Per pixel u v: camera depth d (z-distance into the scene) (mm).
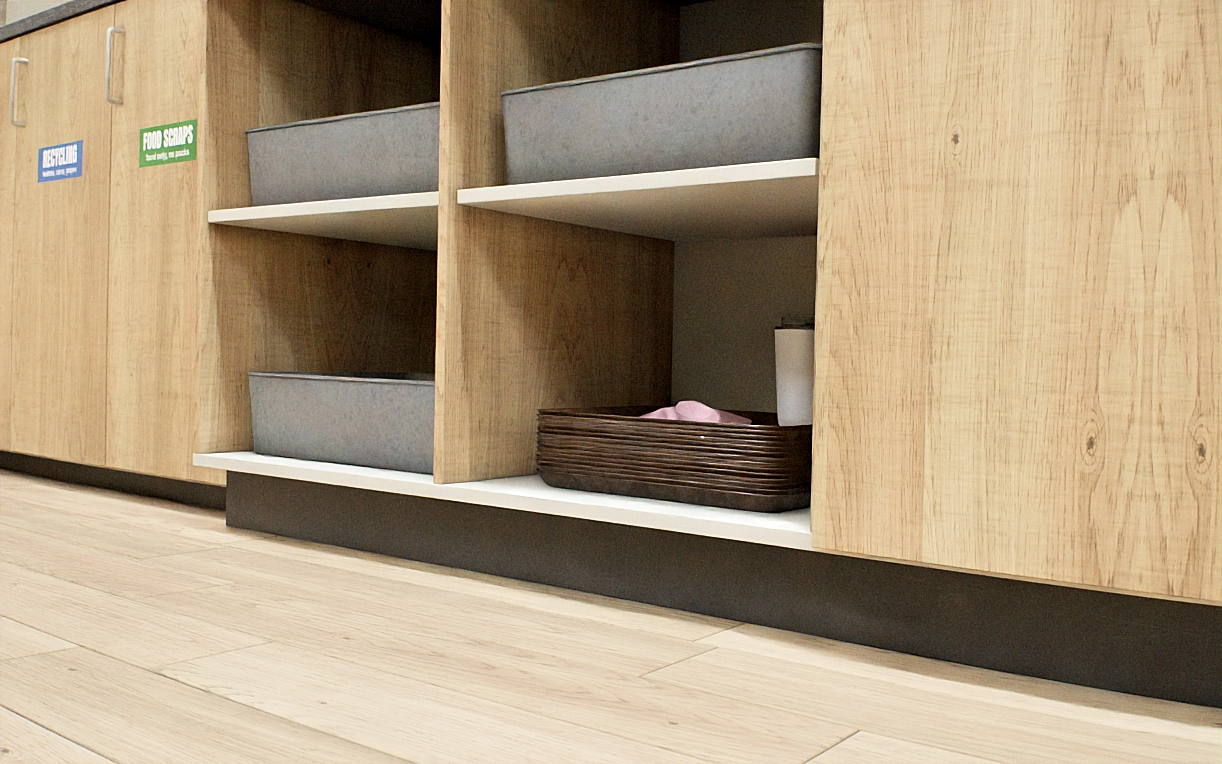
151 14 2245
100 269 2354
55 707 994
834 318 1231
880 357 1200
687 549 1439
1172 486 1031
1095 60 1072
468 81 1642
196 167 2149
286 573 1619
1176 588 1028
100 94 2359
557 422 1601
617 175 1514
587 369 1880
